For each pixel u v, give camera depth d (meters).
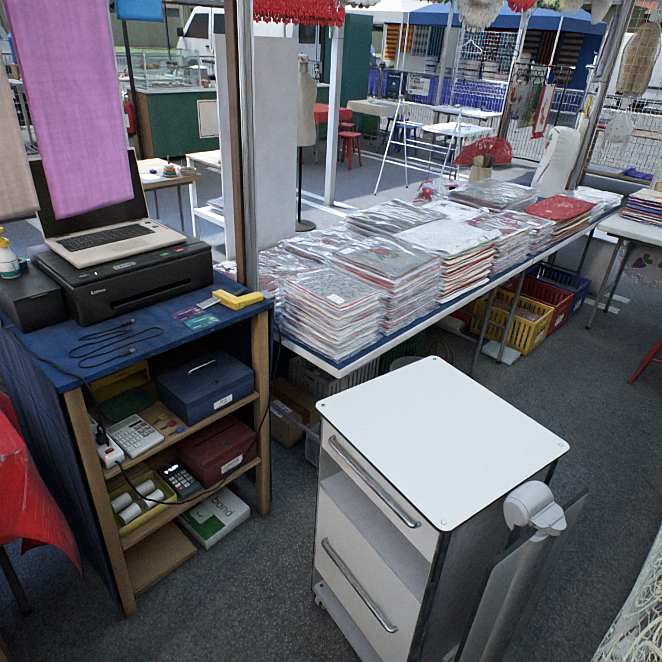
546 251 2.622
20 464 1.257
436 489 1.033
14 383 1.470
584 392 2.827
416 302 1.889
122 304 1.373
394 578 1.182
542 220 2.604
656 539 1.113
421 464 1.091
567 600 1.759
